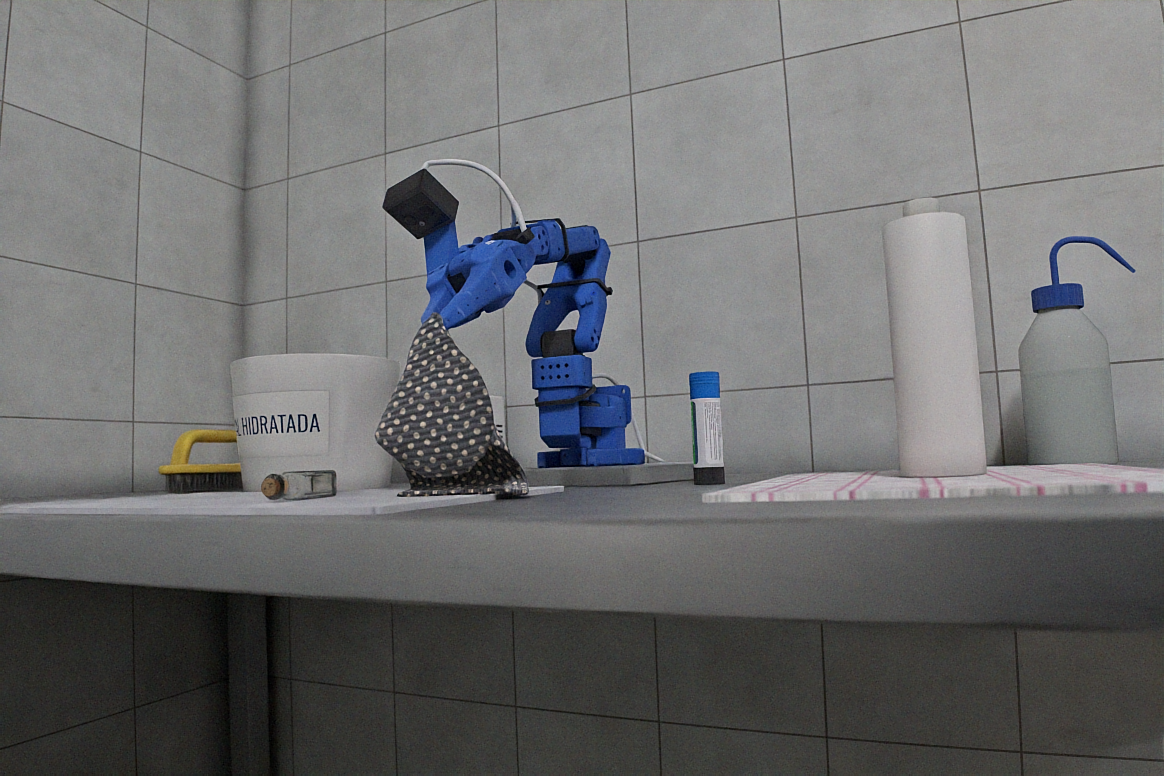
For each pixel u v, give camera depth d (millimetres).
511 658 1026
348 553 373
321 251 1211
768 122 932
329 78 1231
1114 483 327
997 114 827
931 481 432
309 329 1210
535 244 639
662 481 724
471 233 1097
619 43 1022
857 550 279
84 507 493
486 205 1090
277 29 1290
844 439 872
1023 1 822
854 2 899
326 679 1151
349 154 1202
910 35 870
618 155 1012
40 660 928
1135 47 774
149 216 1120
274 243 1255
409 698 1088
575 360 713
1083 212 787
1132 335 762
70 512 493
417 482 585
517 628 1025
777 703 882
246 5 1316
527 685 1013
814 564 285
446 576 350
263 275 1260
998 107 827
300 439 838
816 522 286
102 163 1055
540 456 750
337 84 1223
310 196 1229
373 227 1171
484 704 1038
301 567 385
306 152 1240
